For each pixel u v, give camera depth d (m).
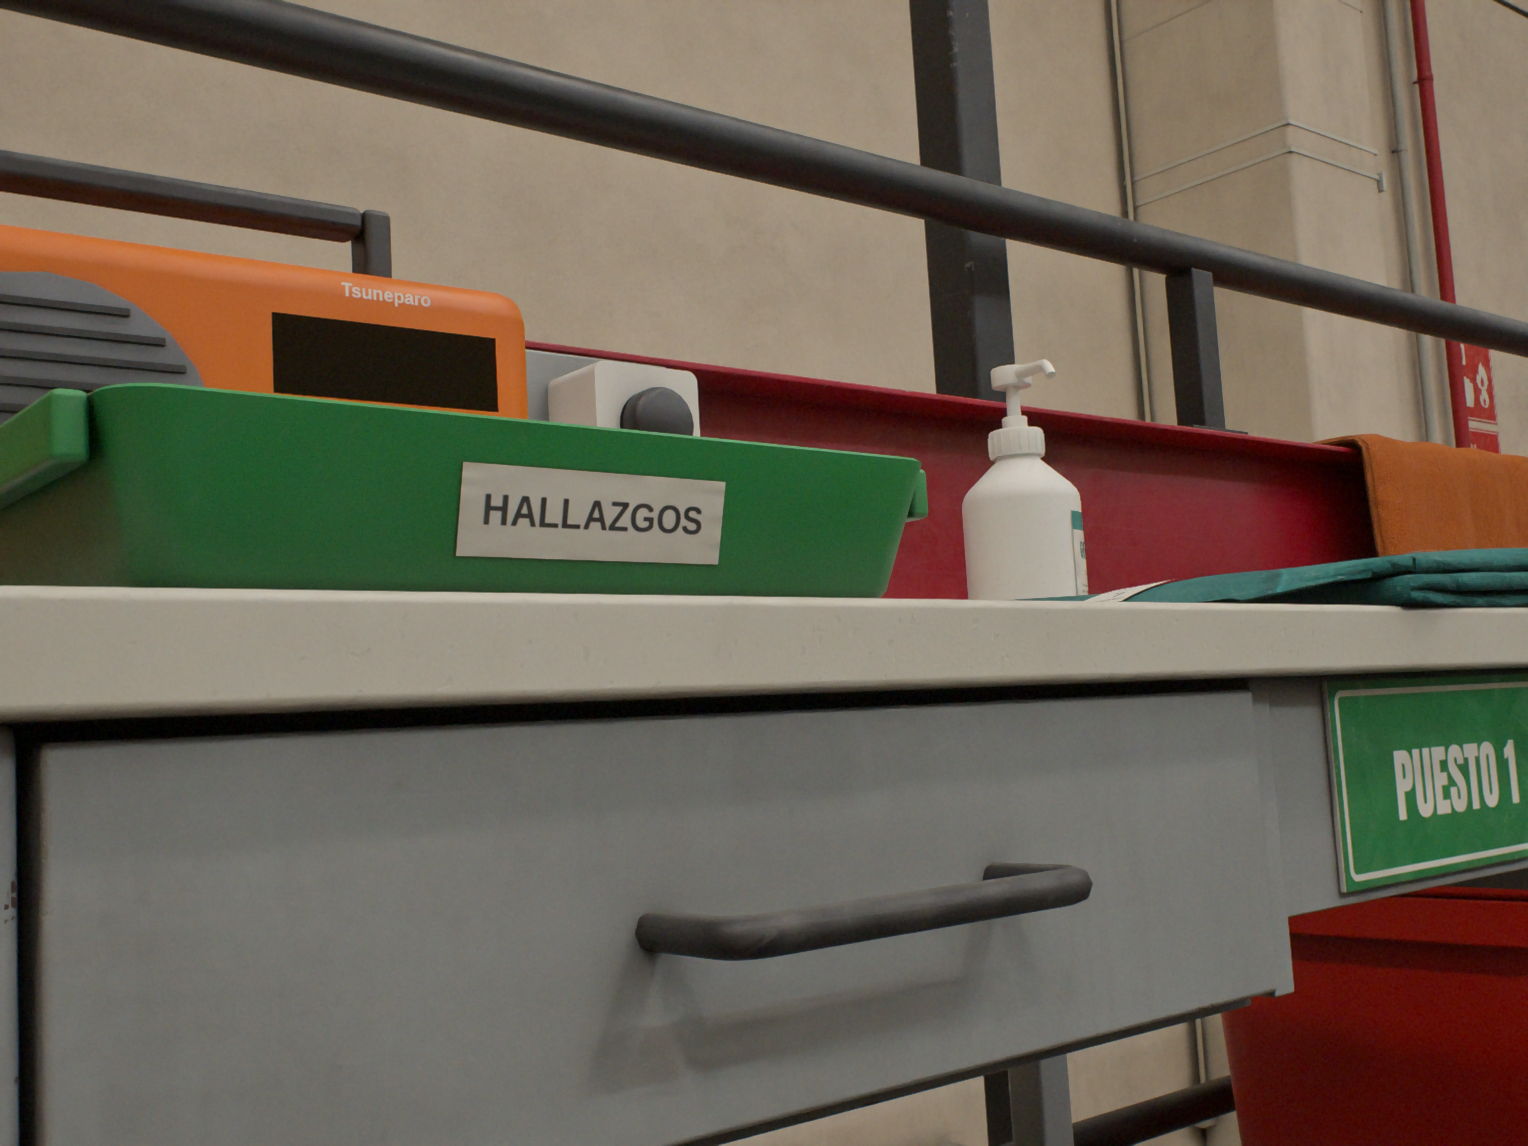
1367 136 4.068
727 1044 0.386
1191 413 1.348
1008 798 0.459
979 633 0.448
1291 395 3.809
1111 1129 1.137
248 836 0.317
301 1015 0.320
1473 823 0.635
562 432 0.390
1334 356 3.841
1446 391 5.214
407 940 0.336
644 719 0.382
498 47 3.005
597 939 0.366
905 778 0.434
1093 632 0.479
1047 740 0.473
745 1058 0.389
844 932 0.363
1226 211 3.963
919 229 3.690
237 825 0.316
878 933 0.371
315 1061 0.321
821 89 3.539
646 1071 0.370
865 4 3.662
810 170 1.077
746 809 0.398
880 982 0.419
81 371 0.522
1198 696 0.523
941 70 1.296
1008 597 0.962
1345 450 1.455
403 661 0.334
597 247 3.098
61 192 0.577
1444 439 5.167
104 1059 0.295
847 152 1.101
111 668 0.296
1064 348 3.978
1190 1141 3.932
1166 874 0.501
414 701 0.336
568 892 0.362
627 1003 0.369
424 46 0.895
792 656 0.403
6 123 2.419
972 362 1.263
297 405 0.346
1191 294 1.351
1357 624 0.575
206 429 0.334
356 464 0.357
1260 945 0.528
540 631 0.356
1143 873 0.494
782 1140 3.132
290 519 0.348
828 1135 3.207
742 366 3.298
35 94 2.452
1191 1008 0.501
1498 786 0.652
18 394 0.509
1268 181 3.871
